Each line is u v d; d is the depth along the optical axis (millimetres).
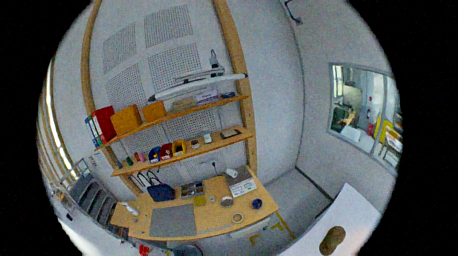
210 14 631
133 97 781
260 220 679
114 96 700
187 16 593
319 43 585
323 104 970
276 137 1395
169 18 559
